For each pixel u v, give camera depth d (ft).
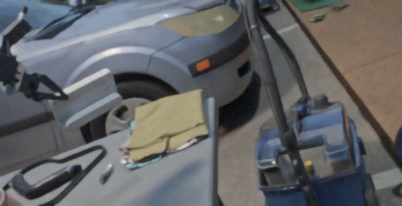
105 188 3.652
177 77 8.402
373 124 7.306
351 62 9.305
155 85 8.550
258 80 11.424
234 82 8.803
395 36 9.596
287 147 5.022
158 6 9.413
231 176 7.856
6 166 9.222
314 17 12.944
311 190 5.251
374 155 6.774
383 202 5.821
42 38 9.025
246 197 7.122
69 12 10.521
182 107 4.352
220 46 8.508
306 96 6.845
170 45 9.210
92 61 8.358
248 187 7.348
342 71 9.122
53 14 11.627
